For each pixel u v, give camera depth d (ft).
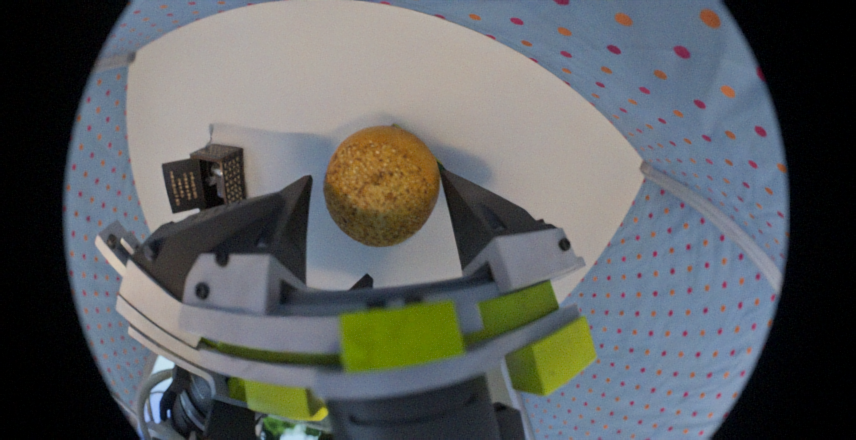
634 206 0.795
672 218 0.534
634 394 0.384
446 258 0.802
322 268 0.765
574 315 0.197
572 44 0.268
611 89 0.340
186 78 0.278
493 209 0.310
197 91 0.327
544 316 0.218
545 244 0.254
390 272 0.809
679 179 0.451
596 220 0.824
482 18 0.331
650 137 0.402
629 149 0.636
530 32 0.310
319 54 0.399
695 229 0.384
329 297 0.215
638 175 0.720
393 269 0.802
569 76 0.431
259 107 0.434
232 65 0.336
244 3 0.218
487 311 0.216
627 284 0.745
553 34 0.272
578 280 1.084
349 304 0.198
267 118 0.458
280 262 0.199
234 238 0.187
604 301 0.864
